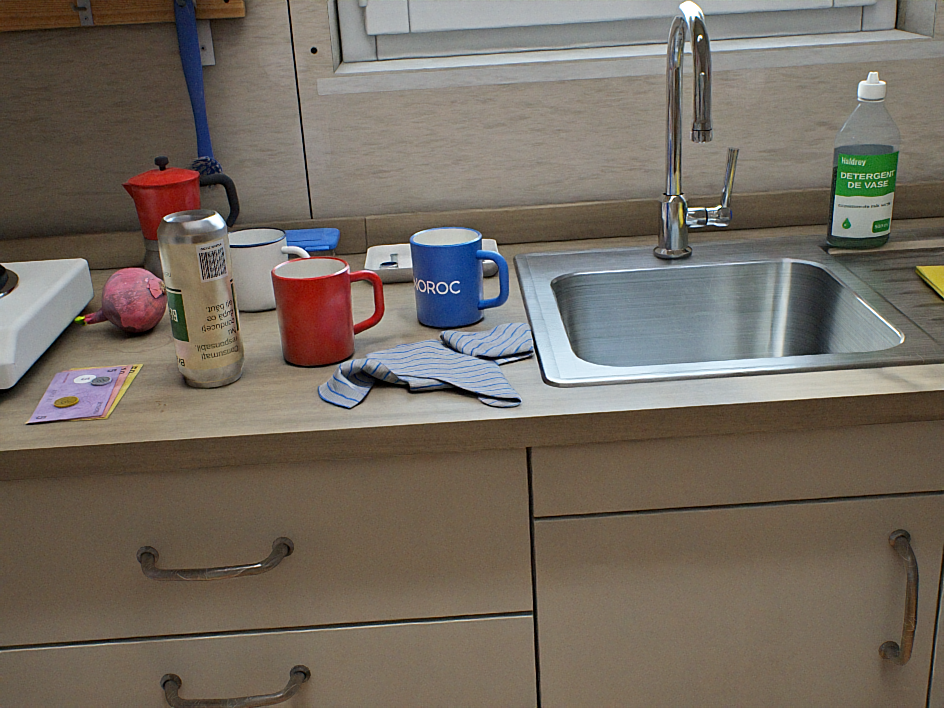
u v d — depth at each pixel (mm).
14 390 1123
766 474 1041
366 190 1525
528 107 1492
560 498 1042
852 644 1112
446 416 1005
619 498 1044
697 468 1036
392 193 1527
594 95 1490
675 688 1124
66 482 1019
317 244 1399
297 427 1000
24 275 1270
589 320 1406
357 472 1025
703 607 1091
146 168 1504
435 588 1072
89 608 1067
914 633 1058
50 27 1416
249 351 1191
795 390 1016
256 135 1493
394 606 1078
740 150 1523
